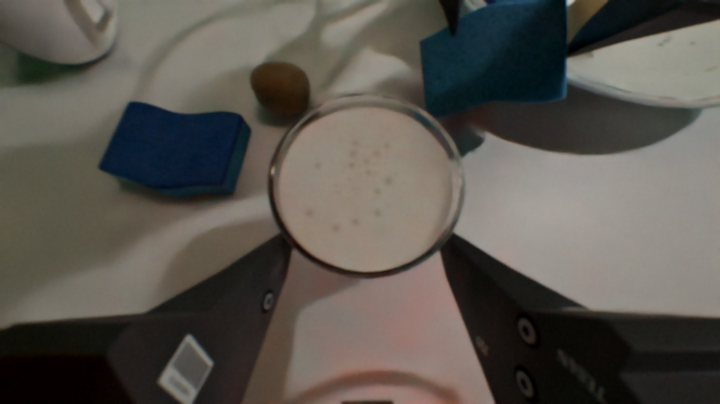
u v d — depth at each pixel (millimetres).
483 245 223
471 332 98
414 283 214
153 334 54
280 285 111
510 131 258
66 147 251
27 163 245
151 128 226
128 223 228
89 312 206
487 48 202
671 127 260
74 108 264
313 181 112
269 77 220
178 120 229
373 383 192
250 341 90
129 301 209
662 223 230
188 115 231
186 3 310
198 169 215
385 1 312
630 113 265
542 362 64
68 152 249
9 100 267
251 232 226
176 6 308
